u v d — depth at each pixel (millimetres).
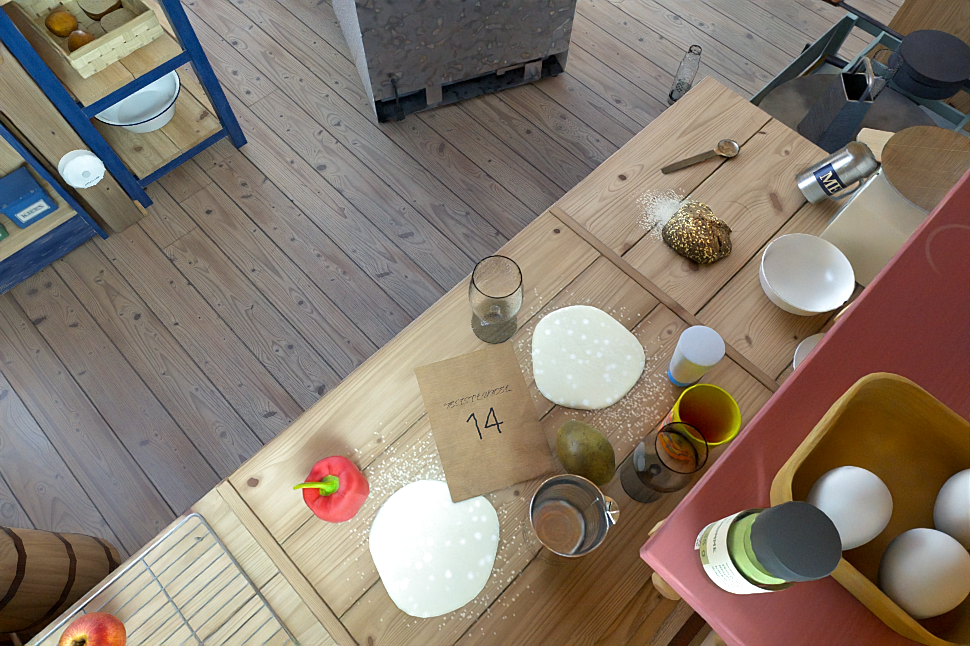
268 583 823
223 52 2385
